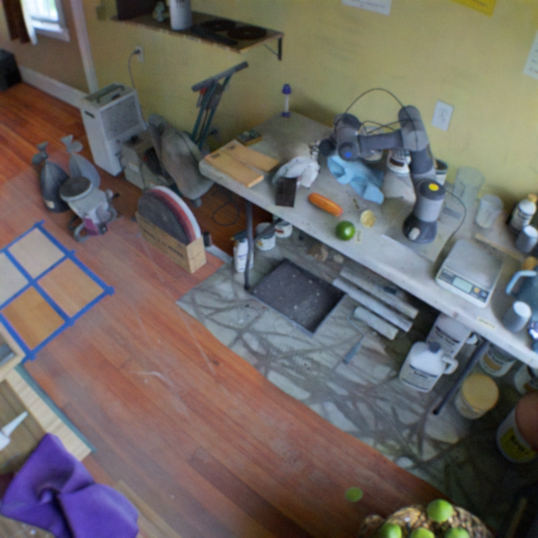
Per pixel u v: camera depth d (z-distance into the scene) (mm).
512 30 1245
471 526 1122
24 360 2024
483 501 1629
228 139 2615
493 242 1556
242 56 2125
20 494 864
